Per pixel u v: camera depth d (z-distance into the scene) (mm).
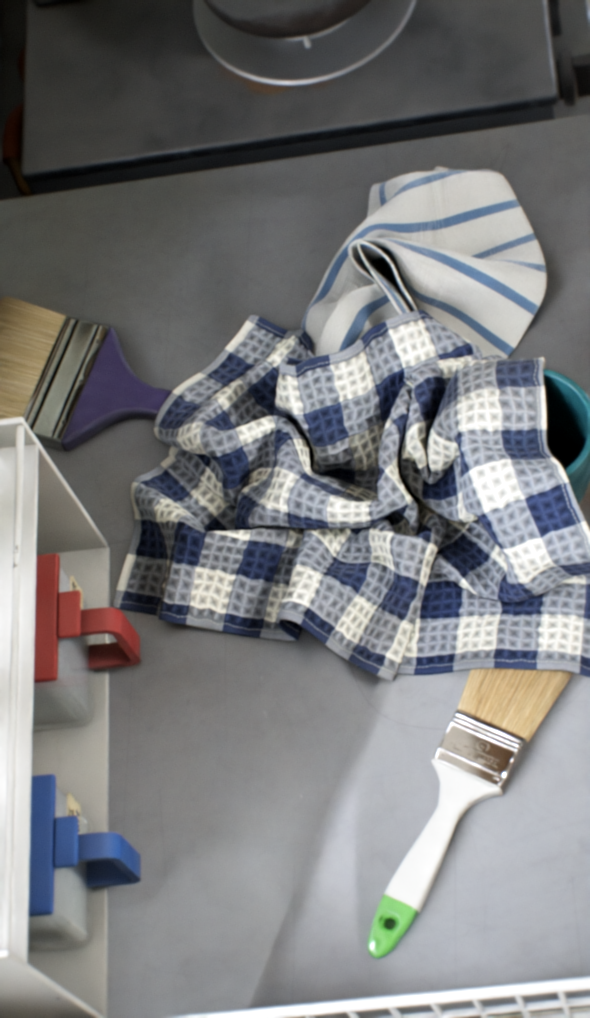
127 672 1345
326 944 1240
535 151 1460
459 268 1381
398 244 1376
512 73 1494
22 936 1104
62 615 1260
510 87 1489
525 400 1274
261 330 1436
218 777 1301
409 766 1279
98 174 1551
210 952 1252
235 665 1332
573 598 1298
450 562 1318
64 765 1319
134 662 1320
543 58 1494
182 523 1336
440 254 1382
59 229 1513
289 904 1255
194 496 1390
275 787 1290
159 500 1367
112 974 1258
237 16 1471
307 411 1336
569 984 1085
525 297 1389
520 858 1239
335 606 1308
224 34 1561
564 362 1381
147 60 1567
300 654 1326
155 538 1378
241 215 1486
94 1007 1245
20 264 1506
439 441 1296
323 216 1472
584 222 1426
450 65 1508
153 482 1395
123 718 1332
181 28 1574
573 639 1281
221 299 1458
